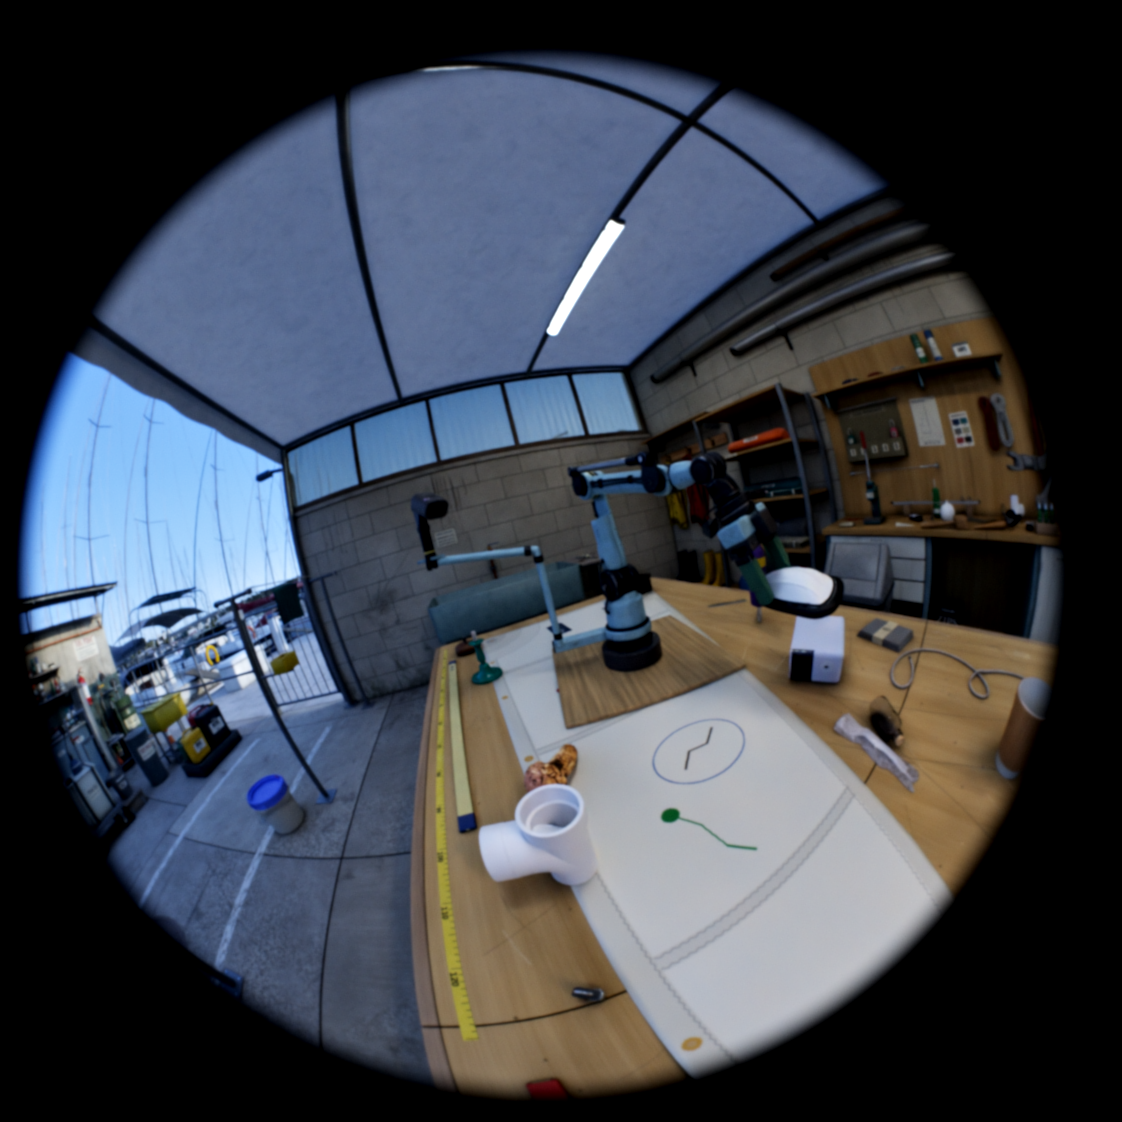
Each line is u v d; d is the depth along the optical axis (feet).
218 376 2.833
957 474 1.529
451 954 0.455
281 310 2.583
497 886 0.800
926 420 1.884
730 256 3.595
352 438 8.110
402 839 3.237
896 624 1.235
